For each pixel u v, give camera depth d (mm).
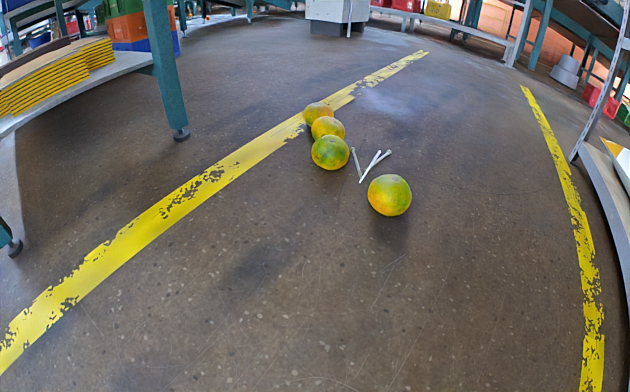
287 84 940
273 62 1187
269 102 807
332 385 251
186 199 471
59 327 257
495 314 303
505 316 298
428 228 433
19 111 323
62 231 390
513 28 5359
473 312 311
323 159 516
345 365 270
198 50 1479
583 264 345
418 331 298
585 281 315
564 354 228
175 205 458
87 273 334
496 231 425
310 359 276
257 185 507
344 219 447
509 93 1172
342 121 720
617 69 382
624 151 389
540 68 2743
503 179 550
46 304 277
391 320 312
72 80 399
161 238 401
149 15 410
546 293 315
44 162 565
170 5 1145
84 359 234
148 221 426
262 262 379
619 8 929
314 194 492
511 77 1561
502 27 5523
